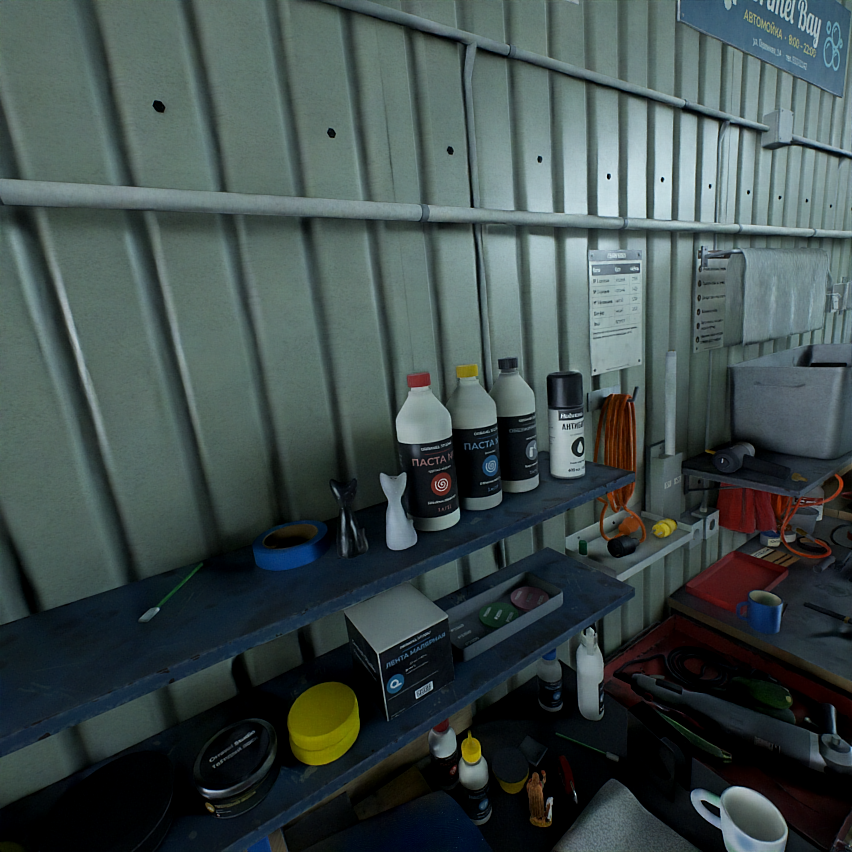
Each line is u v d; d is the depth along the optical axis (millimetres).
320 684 668
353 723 610
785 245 1558
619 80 977
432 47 756
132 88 552
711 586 1471
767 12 1279
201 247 615
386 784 880
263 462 702
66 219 536
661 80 1083
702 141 1212
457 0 781
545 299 978
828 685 1133
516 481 784
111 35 536
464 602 853
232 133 616
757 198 1411
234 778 534
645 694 1109
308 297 704
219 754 568
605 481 801
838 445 1237
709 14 1137
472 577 977
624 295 1116
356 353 759
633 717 865
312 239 704
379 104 721
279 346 690
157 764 559
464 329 873
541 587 906
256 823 524
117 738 645
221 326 642
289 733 605
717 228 1216
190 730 664
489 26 809
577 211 993
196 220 608
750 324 1302
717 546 1599
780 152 1447
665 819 788
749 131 1329
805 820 850
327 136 684
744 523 1463
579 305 1039
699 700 1049
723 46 1214
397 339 797
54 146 522
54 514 570
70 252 542
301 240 690
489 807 814
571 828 773
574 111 947
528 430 768
